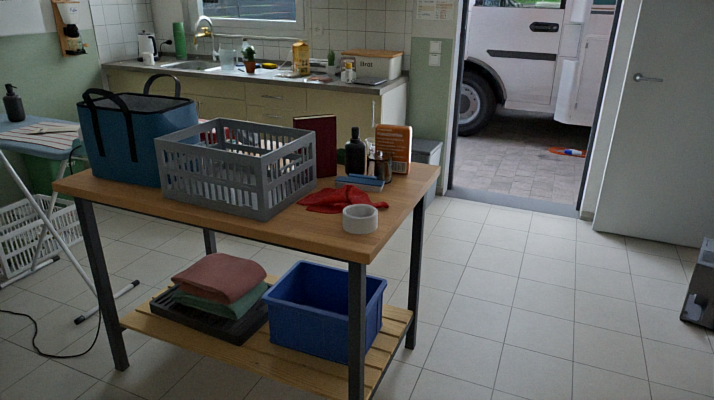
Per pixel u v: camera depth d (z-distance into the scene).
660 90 2.809
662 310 2.454
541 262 2.876
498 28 4.736
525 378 2.012
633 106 2.893
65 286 2.569
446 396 1.918
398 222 1.451
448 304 2.481
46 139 2.056
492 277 2.719
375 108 3.112
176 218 1.482
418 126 3.649
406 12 3.372
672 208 3.011
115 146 1.607
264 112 3.453
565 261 2.891
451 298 2.529
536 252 2.986
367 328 1.784
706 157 2.839
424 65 3.466
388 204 1.537
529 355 2.140
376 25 3.487
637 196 3.067
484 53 4.869
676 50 2.708
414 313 2.085
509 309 2.448
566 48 4.564
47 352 2.104
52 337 2.195
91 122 1.605
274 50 3.879
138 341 2.183
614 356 2.139
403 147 1.732
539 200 3.721
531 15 4.583
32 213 3.064
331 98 3.208
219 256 2.115
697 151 2.846
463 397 1.914
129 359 2.077
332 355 1.768
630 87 2.863
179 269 2.745
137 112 1.523
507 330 2.297
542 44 4.631
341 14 3.558
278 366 1.757
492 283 2.664
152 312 2.020
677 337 2.261
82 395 1.887
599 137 3.189
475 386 1.968
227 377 1.993
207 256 2.133
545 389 1.957
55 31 3.455
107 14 3.813
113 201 1.569
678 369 2.067
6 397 1.867
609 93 3.072
